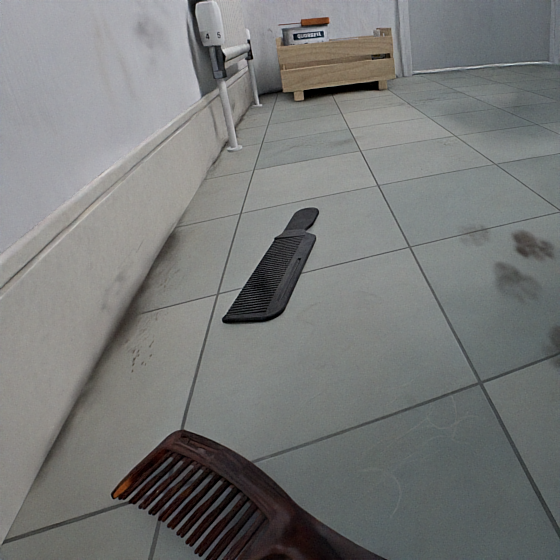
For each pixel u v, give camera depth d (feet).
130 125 1.466
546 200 1.771
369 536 0.643
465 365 0.963
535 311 1.125
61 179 0.999
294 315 1.145
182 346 1.042
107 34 1.348
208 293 1.254
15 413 0.689
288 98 4.643
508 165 2.188
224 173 2.318
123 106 1.422
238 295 1.220
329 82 4.499
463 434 0.804
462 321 1.100
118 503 0.680
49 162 0.956
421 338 1.048
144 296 1.251
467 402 0.871
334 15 5.088
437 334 1.059
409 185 1.985
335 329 1.088
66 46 1.082
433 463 0.752
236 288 1.273
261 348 1.031
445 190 1.910
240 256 1.451
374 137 2.820
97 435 0.803
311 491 0.708
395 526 0.657
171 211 1.680
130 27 1.557
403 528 0.654
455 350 1.007
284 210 1.794
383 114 3.489
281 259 1.393
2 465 0.639
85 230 1.018
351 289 1.246
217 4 2.651
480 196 1.833
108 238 1.133
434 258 1.386
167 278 1.341
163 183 1.630
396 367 0.964
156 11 1.898
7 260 0.740
